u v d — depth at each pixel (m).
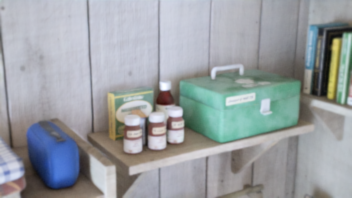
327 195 1.814
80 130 1.383
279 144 1.839
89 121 1.391
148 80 1.464
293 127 1.449
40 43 1.262
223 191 1.743
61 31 1.285
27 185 1.060
